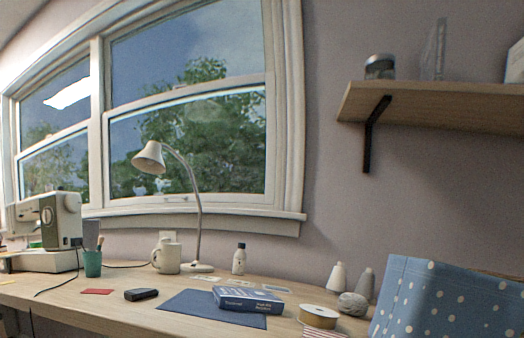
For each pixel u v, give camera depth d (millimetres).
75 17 679
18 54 952
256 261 767
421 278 165
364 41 267
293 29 348
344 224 538
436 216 347
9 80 1068
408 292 191
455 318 148
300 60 387
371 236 496
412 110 252
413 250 422
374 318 272
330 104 412
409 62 228
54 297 502
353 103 324
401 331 199
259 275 771
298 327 329
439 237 358
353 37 277
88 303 450
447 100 178
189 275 716
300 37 350
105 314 390
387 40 232
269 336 301
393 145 355
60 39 770
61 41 781
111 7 584
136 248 1053
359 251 536
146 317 374
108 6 581
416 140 309
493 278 109
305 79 416
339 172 487
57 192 685
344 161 464
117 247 1113
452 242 336
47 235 768
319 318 311
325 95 408
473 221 279
